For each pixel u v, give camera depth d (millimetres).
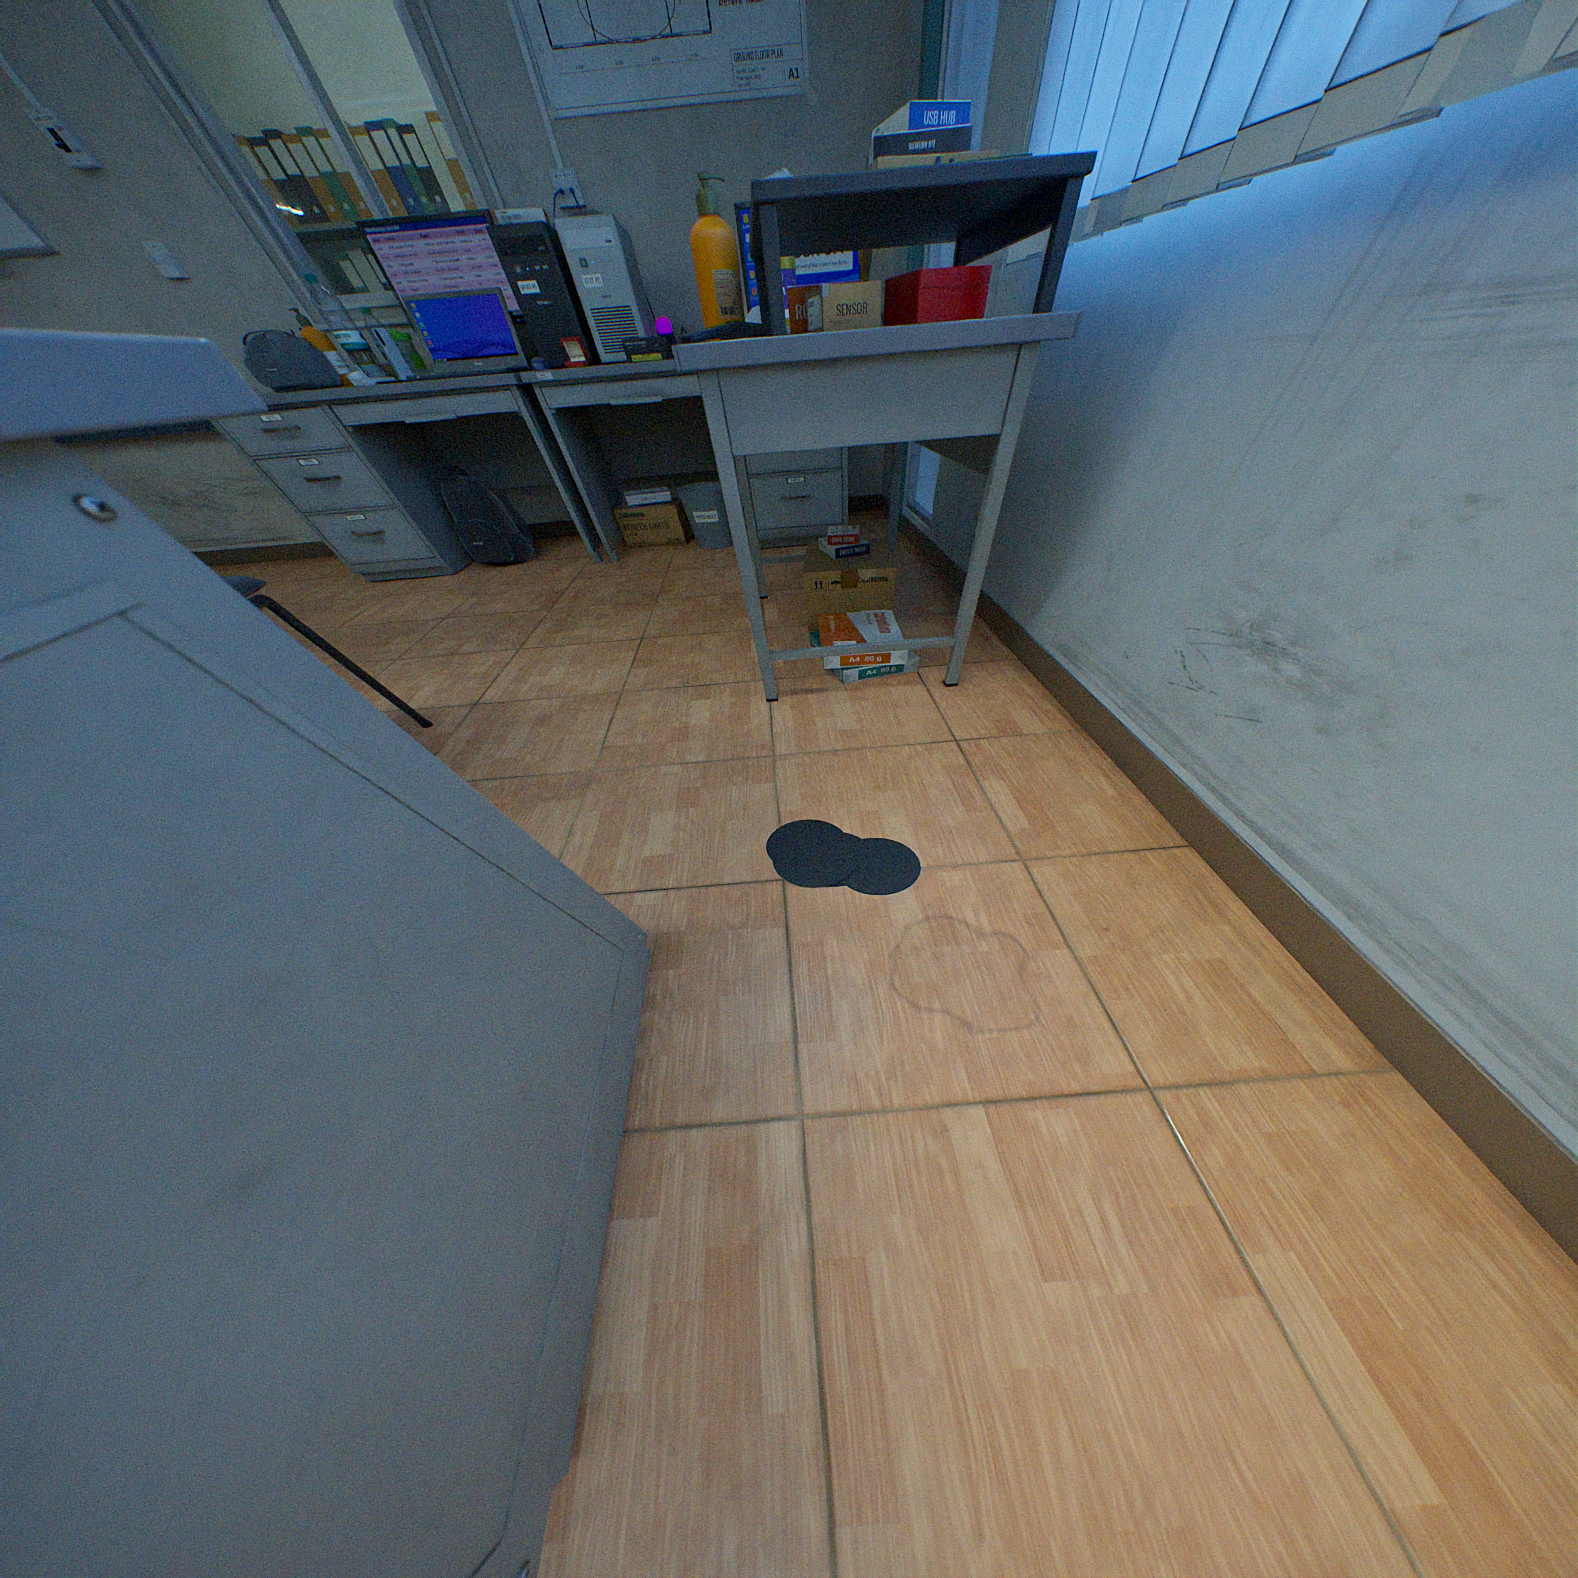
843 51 1490
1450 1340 404
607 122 1566
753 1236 480
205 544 2561
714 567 2077
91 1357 154
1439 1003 508
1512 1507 347
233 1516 181
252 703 227
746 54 1480
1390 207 457
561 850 889
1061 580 1072
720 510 2136
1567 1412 375
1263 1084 548
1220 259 622
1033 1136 526
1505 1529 341
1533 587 404
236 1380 188
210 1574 173
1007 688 1206
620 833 912
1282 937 664
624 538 2350
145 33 1399
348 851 263
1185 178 568
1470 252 412
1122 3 620
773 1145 535
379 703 1356
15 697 158
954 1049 596
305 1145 223
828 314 649
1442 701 471
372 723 290
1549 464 387
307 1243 218
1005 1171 505
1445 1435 371
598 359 1787
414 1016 289
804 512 2077
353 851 266
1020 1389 400
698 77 1507
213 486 2342
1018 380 709
